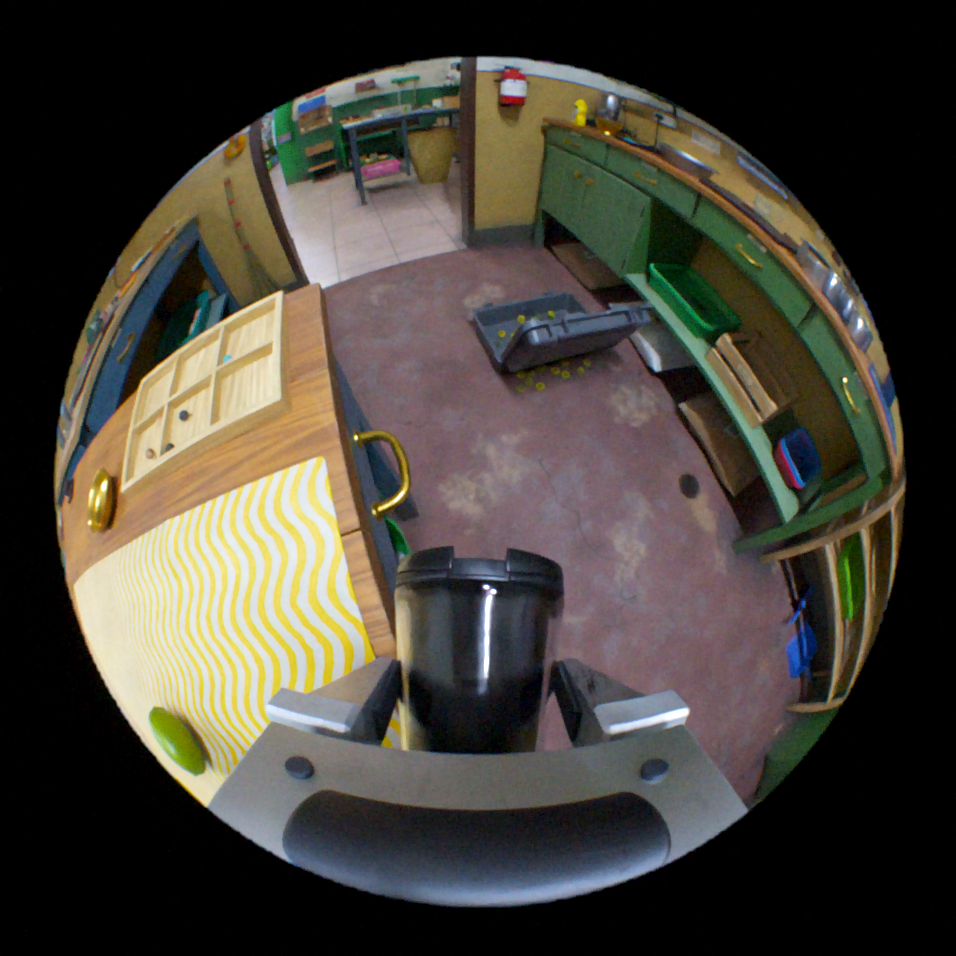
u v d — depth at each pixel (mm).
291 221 1845
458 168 2156
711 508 1051
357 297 1399
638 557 992
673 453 1125
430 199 1833
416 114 1172
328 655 181
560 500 1057
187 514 209
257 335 271
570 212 1123
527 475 1085
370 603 195
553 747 782
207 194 559
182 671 161
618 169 729
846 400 390
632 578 969
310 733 52
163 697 144
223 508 212
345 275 1474
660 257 999
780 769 381
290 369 259
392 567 293
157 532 201
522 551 110
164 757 93
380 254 1540
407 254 1531
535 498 1059
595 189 901
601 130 664
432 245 1563
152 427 235
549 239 1612
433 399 1184
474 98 651
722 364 858
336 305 1382
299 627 186
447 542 1006
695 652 873
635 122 675
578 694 85
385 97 1481
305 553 203
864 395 309
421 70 970
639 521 1034
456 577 105
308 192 2133
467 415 1161
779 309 519
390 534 922
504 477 1082
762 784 456
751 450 816
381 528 309
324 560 203
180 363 257
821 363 442
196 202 549
